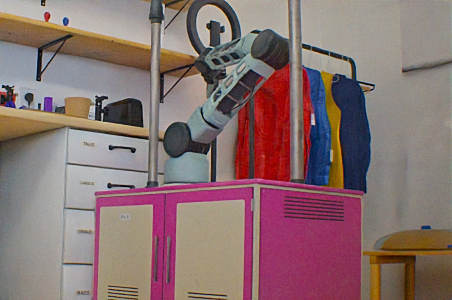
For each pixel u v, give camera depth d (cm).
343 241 215.4
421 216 363.4
